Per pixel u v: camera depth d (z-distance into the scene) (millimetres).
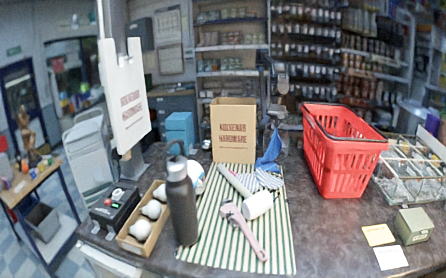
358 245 473
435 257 318
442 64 1381
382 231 485
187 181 480
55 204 1957
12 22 1845
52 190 2219
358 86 2154
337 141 547
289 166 884
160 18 2468
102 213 568
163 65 2740
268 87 2270
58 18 3162
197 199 730
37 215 1331
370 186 690
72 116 3593
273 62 811
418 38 1617
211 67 2345
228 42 2196
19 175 1052
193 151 1063
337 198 664
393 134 856
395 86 2064
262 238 557
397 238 444
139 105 831
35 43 2633
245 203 607
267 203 618
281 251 510
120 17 659
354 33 2000
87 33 4307
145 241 554
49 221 1258
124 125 728
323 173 650
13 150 2342
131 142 783
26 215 1248
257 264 484
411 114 1077
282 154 985
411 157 802
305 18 1875
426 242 379
